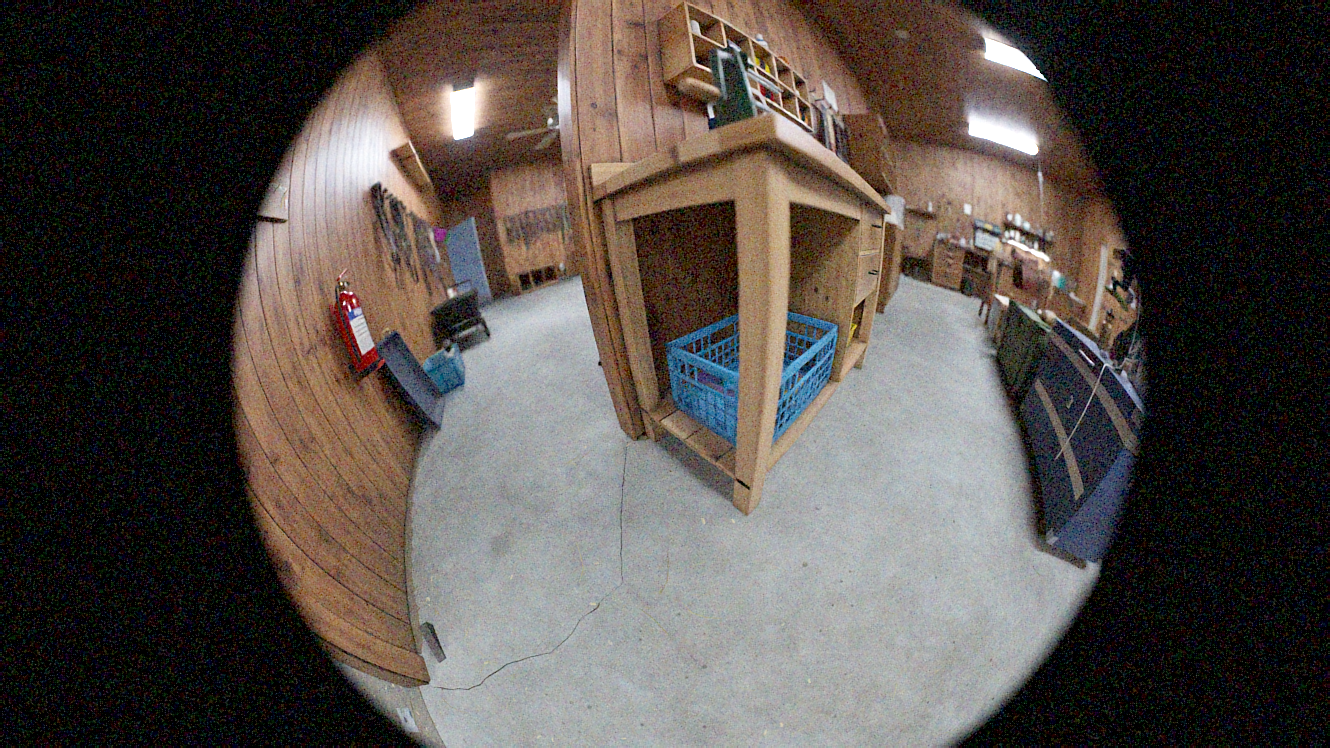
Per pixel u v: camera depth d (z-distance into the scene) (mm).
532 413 1196
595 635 395
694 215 824
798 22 597
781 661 315
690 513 713
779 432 715
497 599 425
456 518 635
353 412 452
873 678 197
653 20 333
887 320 1874
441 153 1770
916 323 1800
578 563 571
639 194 484
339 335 416
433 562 453
